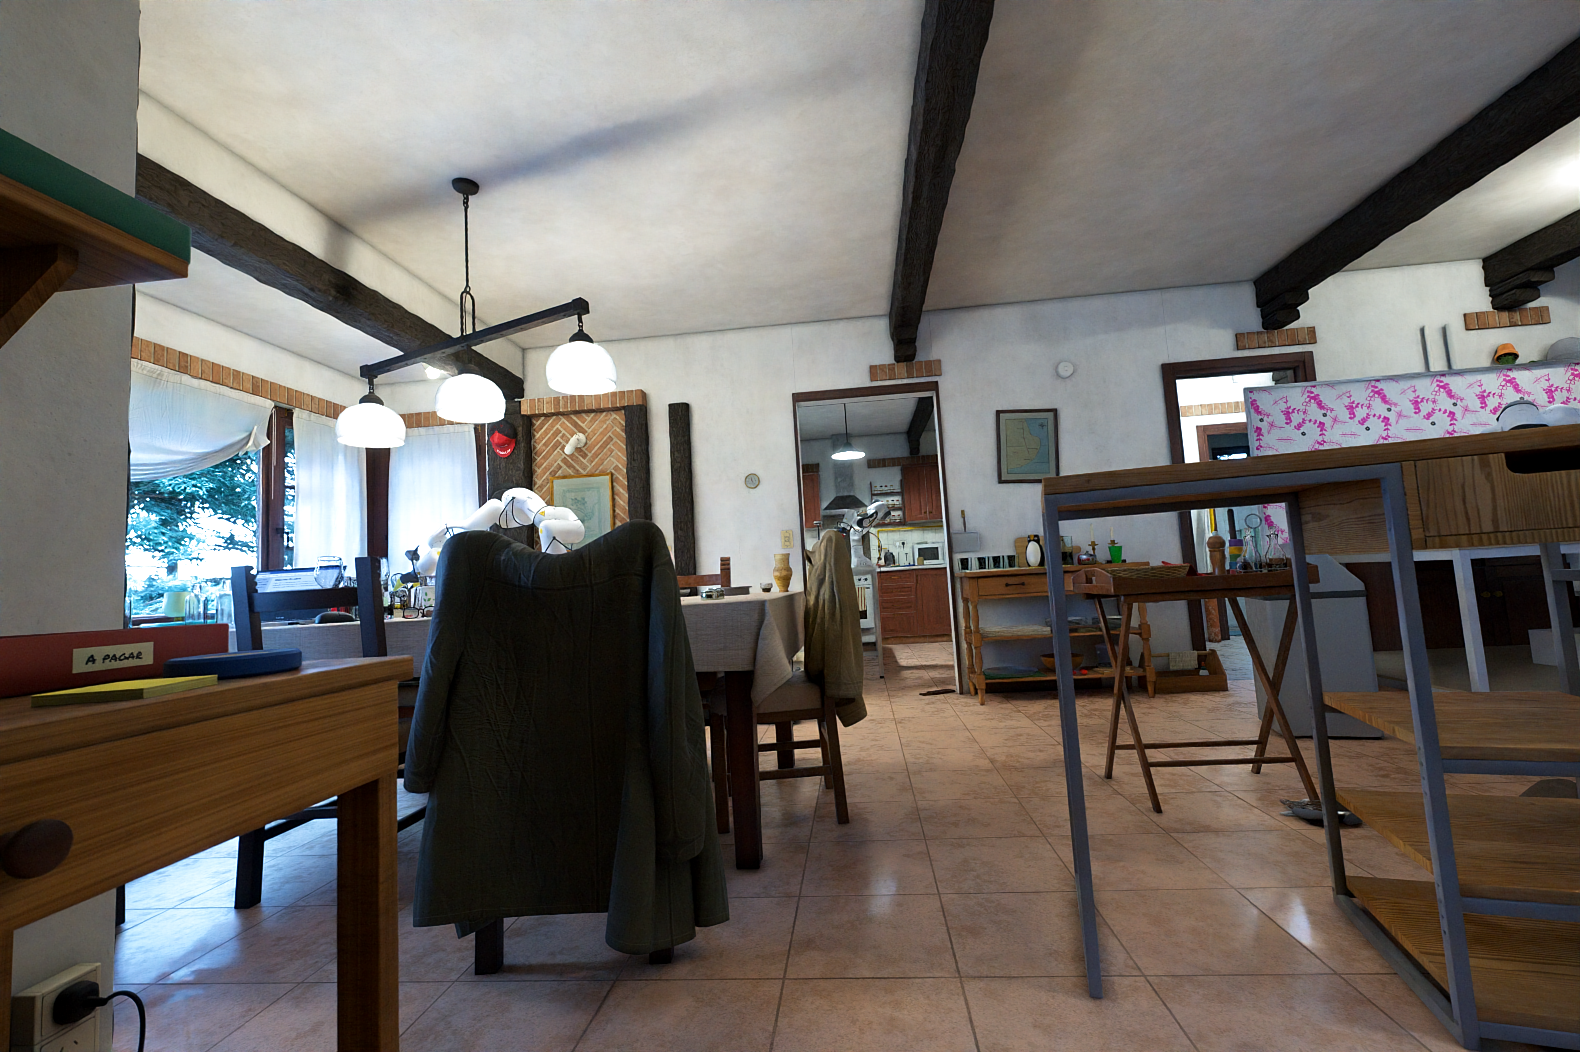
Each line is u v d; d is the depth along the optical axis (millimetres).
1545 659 3013
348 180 2844
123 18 1034
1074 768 1282
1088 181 3185
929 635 7790
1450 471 1116
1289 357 4376
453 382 2724
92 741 448
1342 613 2857
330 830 2456
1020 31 2270
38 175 687
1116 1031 1156
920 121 2437
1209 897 1591
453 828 1378
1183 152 3002
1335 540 1415
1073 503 1312
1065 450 4477
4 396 856
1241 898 1577
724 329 4751
